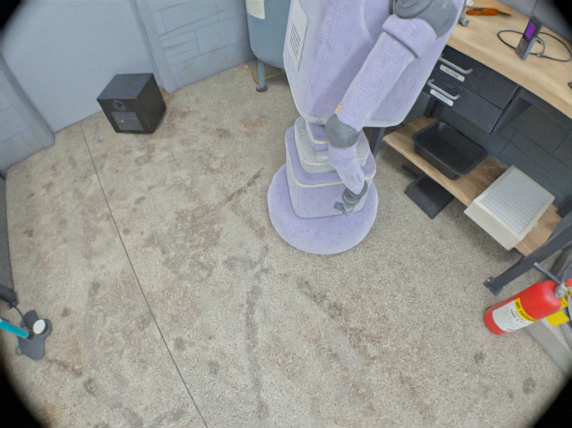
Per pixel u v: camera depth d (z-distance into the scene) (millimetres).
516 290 1281
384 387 1081
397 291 1307
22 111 1658
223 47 2260
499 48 830
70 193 1677
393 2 587
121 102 1731
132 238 1491
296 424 1015
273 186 1457
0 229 1445
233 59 2388
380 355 1152
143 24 1813
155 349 1176
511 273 1150
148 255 1434
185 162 1800
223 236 1490
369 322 1231
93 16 1680
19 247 1460
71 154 1877
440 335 1186
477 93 929
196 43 2107
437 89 1011
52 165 1823
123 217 1569
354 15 593
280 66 2012
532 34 724
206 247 1455
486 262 1372
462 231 1479
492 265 1362
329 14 602
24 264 1400
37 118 1798
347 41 640
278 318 1250
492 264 1365
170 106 2143
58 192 1684
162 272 1380
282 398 1069
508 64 772
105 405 1039
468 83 938
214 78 2348
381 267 1377
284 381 1105
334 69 696
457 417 997
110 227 1532
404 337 1189
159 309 1276
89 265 1402
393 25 552
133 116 1821
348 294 1305
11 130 1689
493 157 1530
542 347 1113
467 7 1032
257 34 1848
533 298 923
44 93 1798
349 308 1269
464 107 997
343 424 1011
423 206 1535
